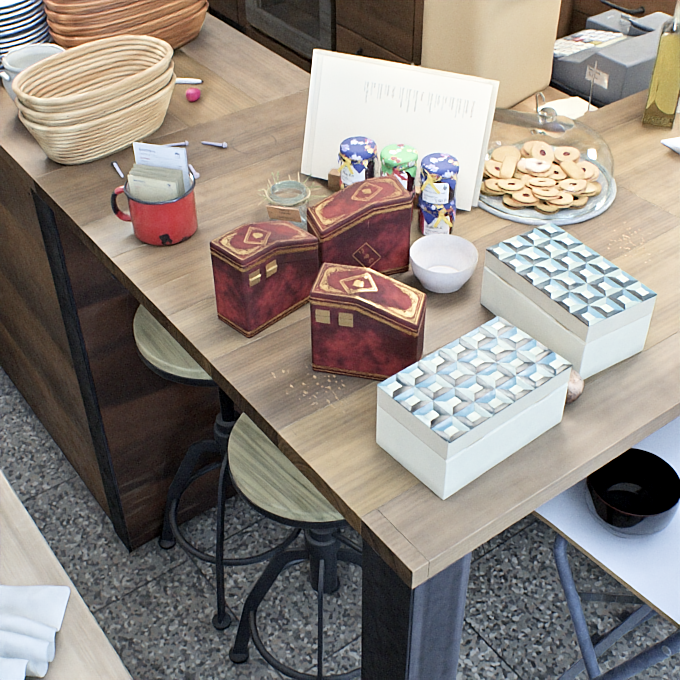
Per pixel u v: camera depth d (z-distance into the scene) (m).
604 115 1.844
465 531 1.085
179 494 2.173
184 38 2.088
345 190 1.409
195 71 2.007
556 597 2.181
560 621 2.133
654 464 1.398
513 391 1.119
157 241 1.511
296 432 1.206
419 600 1.090
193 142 1.776
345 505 1.123
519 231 1.544
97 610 2.164
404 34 3.199
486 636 2.106
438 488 1.116
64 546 2.301
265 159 1.726
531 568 2.242
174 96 1.920
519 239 1.357
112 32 1.934
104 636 1.256
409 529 1.088
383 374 1.267
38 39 1.953
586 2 2.852
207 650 2.085
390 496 1.125
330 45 3.564
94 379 1.940
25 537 1.379
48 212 1.687
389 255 1.432
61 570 1.335
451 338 1.343
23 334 2.333
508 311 1.349
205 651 2.083
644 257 1.487
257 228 1.327
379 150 1.599
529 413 1.148
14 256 2.076
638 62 2.002
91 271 1.799
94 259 1.789
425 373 1.144
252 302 1.312
